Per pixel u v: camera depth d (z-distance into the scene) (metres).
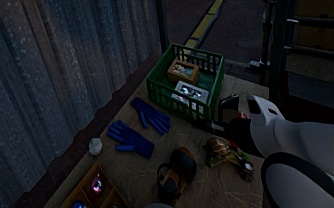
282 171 0.251
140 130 0.830
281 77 1.759
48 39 0.666
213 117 0.797
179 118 0.841
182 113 0.830
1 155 0.573
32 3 0.611
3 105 0.552
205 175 0.628
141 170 0.685
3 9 0.533
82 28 0.764
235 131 0.401
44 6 0.629
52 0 0.650
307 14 1.802
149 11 1.178
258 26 2.627
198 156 0.685
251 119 0.381
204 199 0.574
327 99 1.468
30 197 1.314
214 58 0.986
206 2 3.863
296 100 1.522
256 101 0.390
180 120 0.831
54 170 1.447
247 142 0.376
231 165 0.637
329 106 1.416
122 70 1.002
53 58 0.687
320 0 1.703
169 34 2.988
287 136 0.319
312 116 1.383
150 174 0.667
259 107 0.380
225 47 2.361
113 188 0.625
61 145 0.728
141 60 1.168
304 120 1.370
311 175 0.232
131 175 0.678
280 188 0.243
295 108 1.465
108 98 0.929
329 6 1.674
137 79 2.185
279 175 0.250
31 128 0.642
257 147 0.354
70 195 0.635
